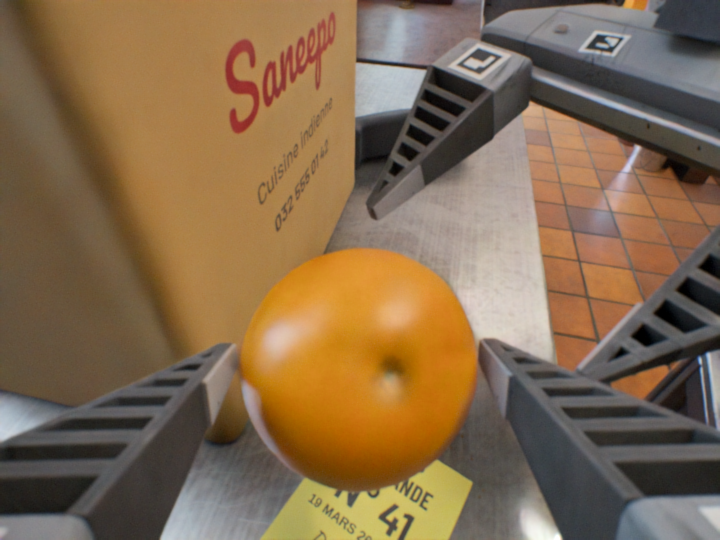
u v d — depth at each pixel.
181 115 0.127
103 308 0.153
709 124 0.132
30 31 0.084
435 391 0.099
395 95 0.585
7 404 0.230
